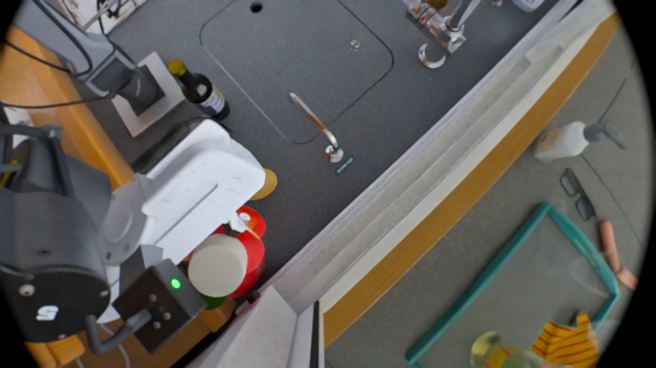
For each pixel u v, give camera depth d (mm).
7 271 86
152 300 168
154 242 219
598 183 594
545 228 576
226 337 328
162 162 192
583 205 589
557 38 446
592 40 566
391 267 512
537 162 602
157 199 192
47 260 101
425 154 515
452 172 502
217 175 211
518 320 553
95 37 432
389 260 513
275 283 491
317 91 629
